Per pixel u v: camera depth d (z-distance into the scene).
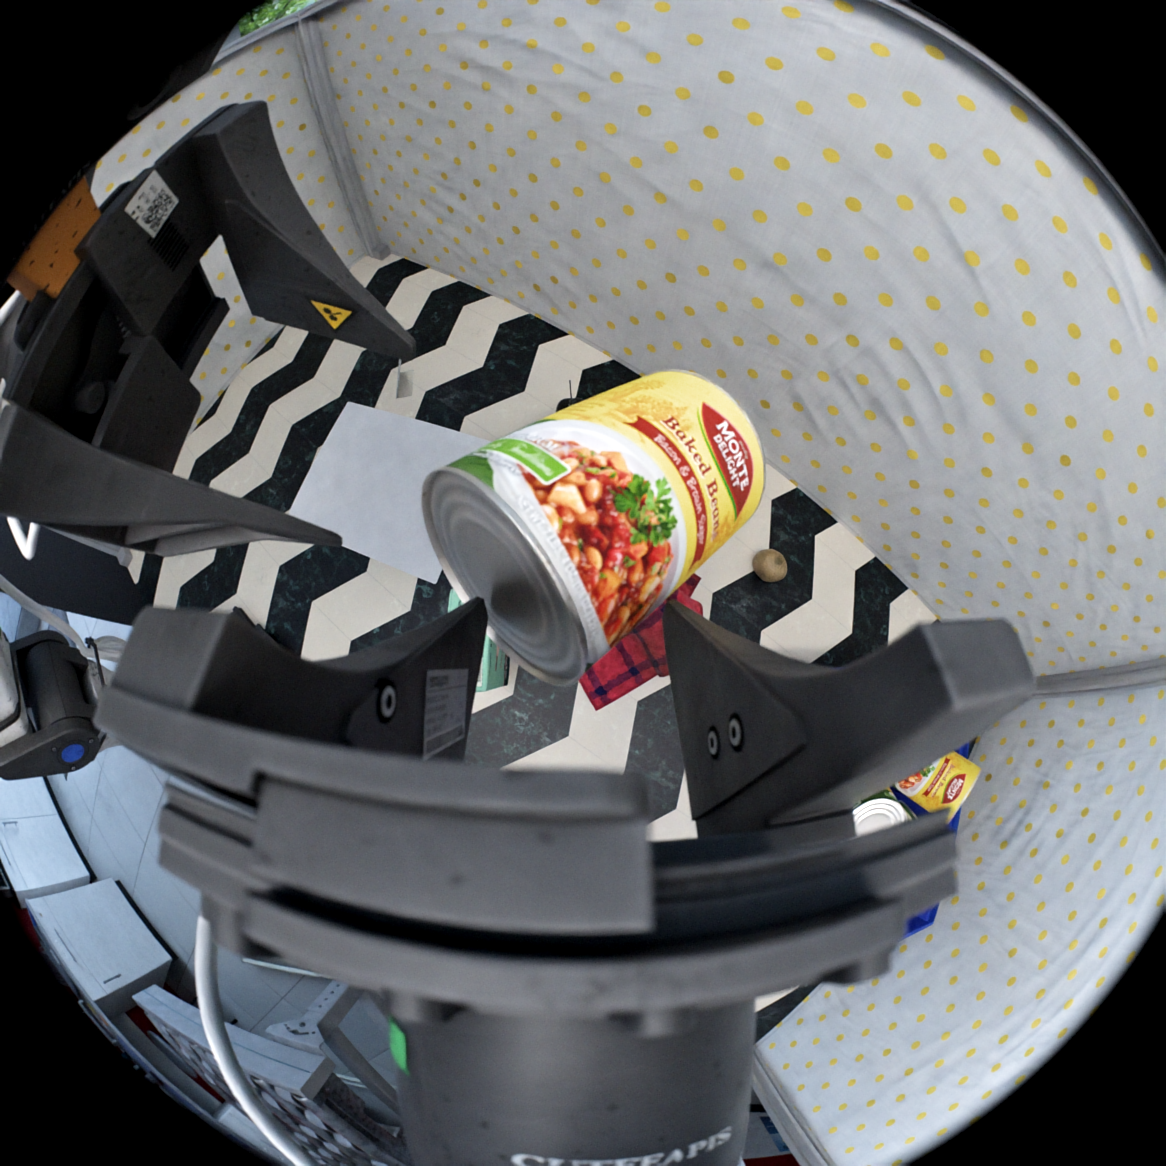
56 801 0.846
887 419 0.407
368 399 0.622
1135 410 0.118
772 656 0.088
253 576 0.557
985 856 0.380
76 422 0.056
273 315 0.118
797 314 0.379
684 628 0.124
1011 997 0.129
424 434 0.613
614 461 0.118
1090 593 0.288
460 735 0.119
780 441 0.573
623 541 0.115
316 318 0.120
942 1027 0.189
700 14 0.101
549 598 0.115
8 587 0.080
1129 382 0.109
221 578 0.553
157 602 0.534
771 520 0.616
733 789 0.085
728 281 0.398
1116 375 0.121
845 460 0.511
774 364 0.463
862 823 0.346
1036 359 0.200
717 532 0.146
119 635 1.148
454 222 0.532
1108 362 0.123
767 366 0.474
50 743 0.103
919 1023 0.231
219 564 0.556
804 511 0.623
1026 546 0.354
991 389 0.268
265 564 0.562
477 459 0.115
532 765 0.535
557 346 0.655
